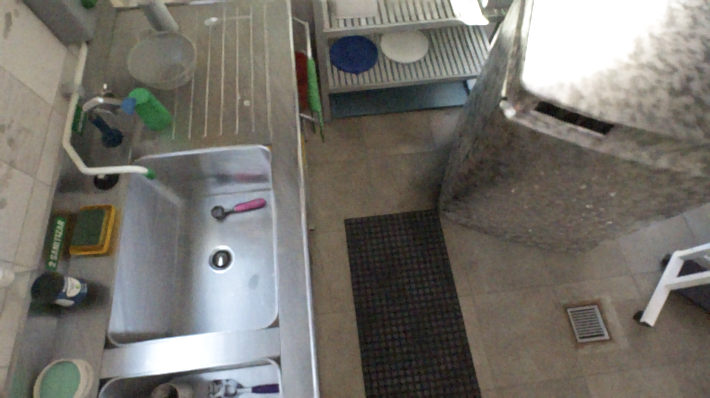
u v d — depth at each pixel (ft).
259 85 3.581
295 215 3.032
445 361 5.186
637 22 3.496
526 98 3.253
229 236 3.879
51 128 2.916
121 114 3.446
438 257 5.790
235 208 3.936
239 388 3.268
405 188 6.295
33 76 2.792
